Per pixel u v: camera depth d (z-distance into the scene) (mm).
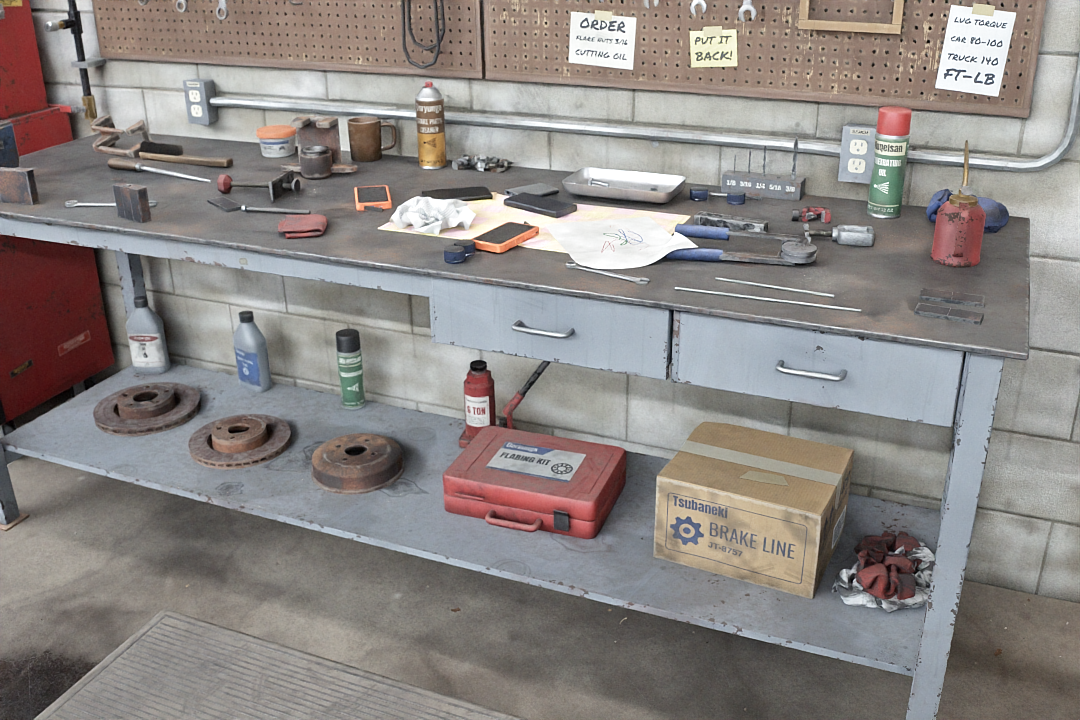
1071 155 2064
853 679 2203
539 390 2774
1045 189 2108
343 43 2579
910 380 1633
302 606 2451
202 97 2780
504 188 2348
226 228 2111
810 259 1850
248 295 3044
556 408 2775
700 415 2616
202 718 2112
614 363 1829
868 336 1602
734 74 2240
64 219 2185
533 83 2453
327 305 2943
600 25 2312
